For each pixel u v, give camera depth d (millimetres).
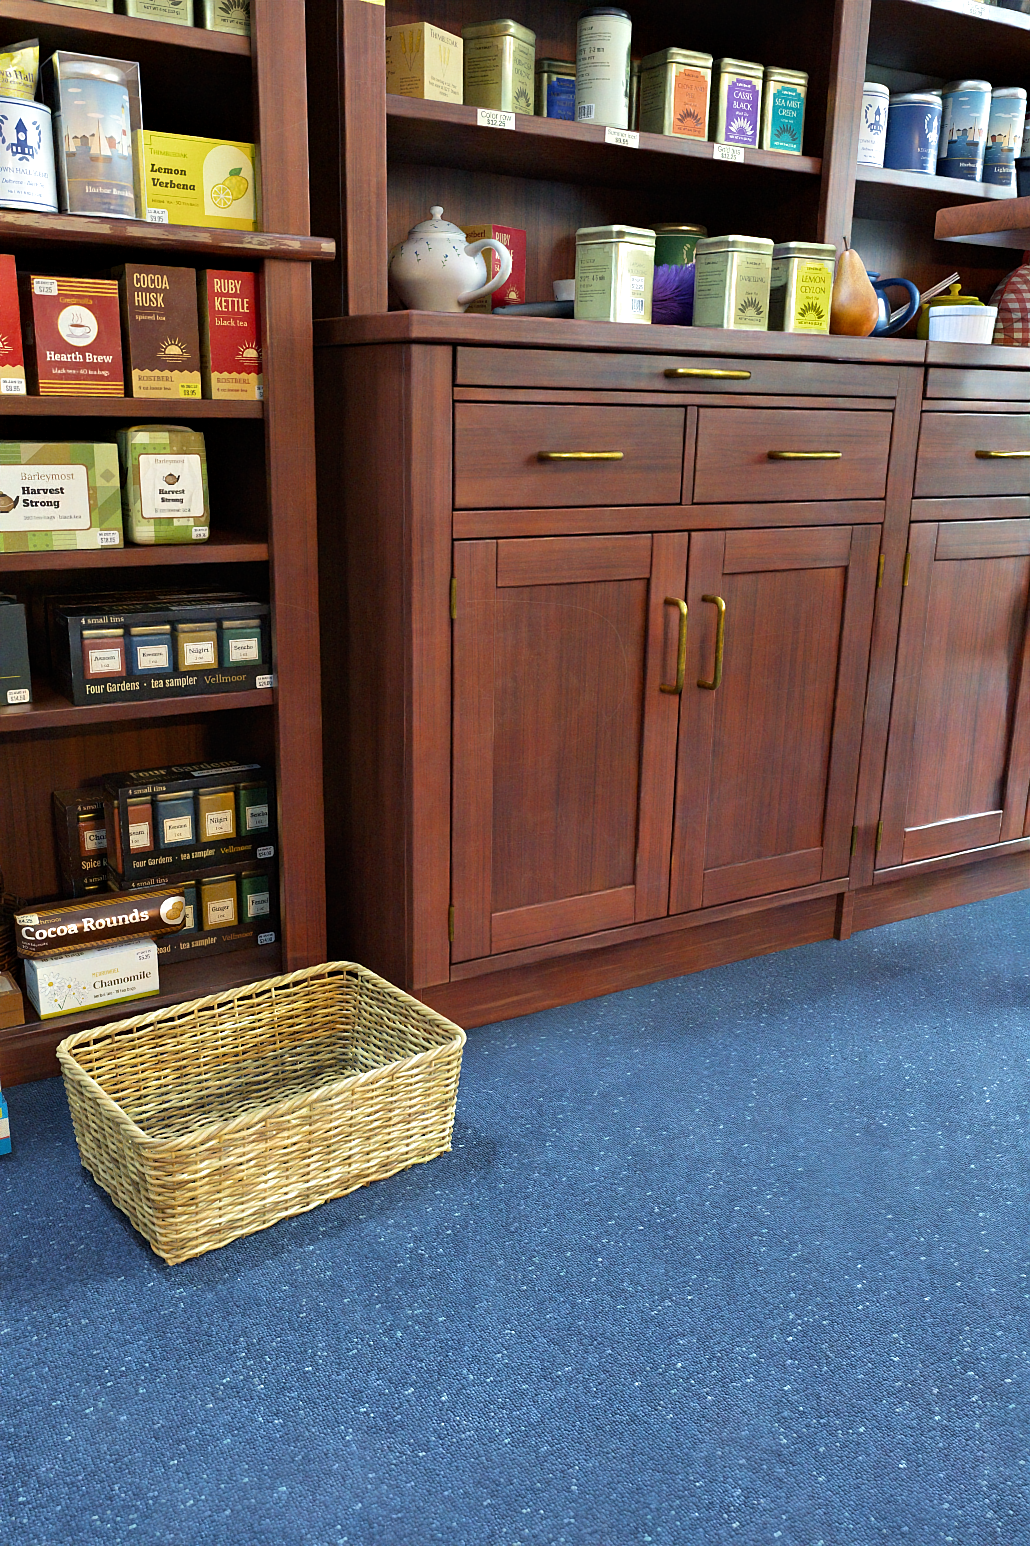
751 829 1793
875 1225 1284
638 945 1777
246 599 1584
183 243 1350
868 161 1848
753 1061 1600
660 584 1600
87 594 1604
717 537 1627
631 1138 1426
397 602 1463
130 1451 991
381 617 1505
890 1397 1062
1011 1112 1497
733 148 1707
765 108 1742
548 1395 1055
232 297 1439
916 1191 1342
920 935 1995
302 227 1427
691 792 1710
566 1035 1655
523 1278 1195
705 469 1591
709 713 1692
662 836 1704
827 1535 931
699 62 1667
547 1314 1149
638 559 1573
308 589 1535
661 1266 1216
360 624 1558
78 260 1496
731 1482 975
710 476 1598
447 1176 1349
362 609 1548
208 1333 1117
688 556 1614
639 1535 927
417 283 1630
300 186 1415
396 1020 1459
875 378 1690
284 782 1581
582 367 1463
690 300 1627
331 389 1544
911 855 1969
